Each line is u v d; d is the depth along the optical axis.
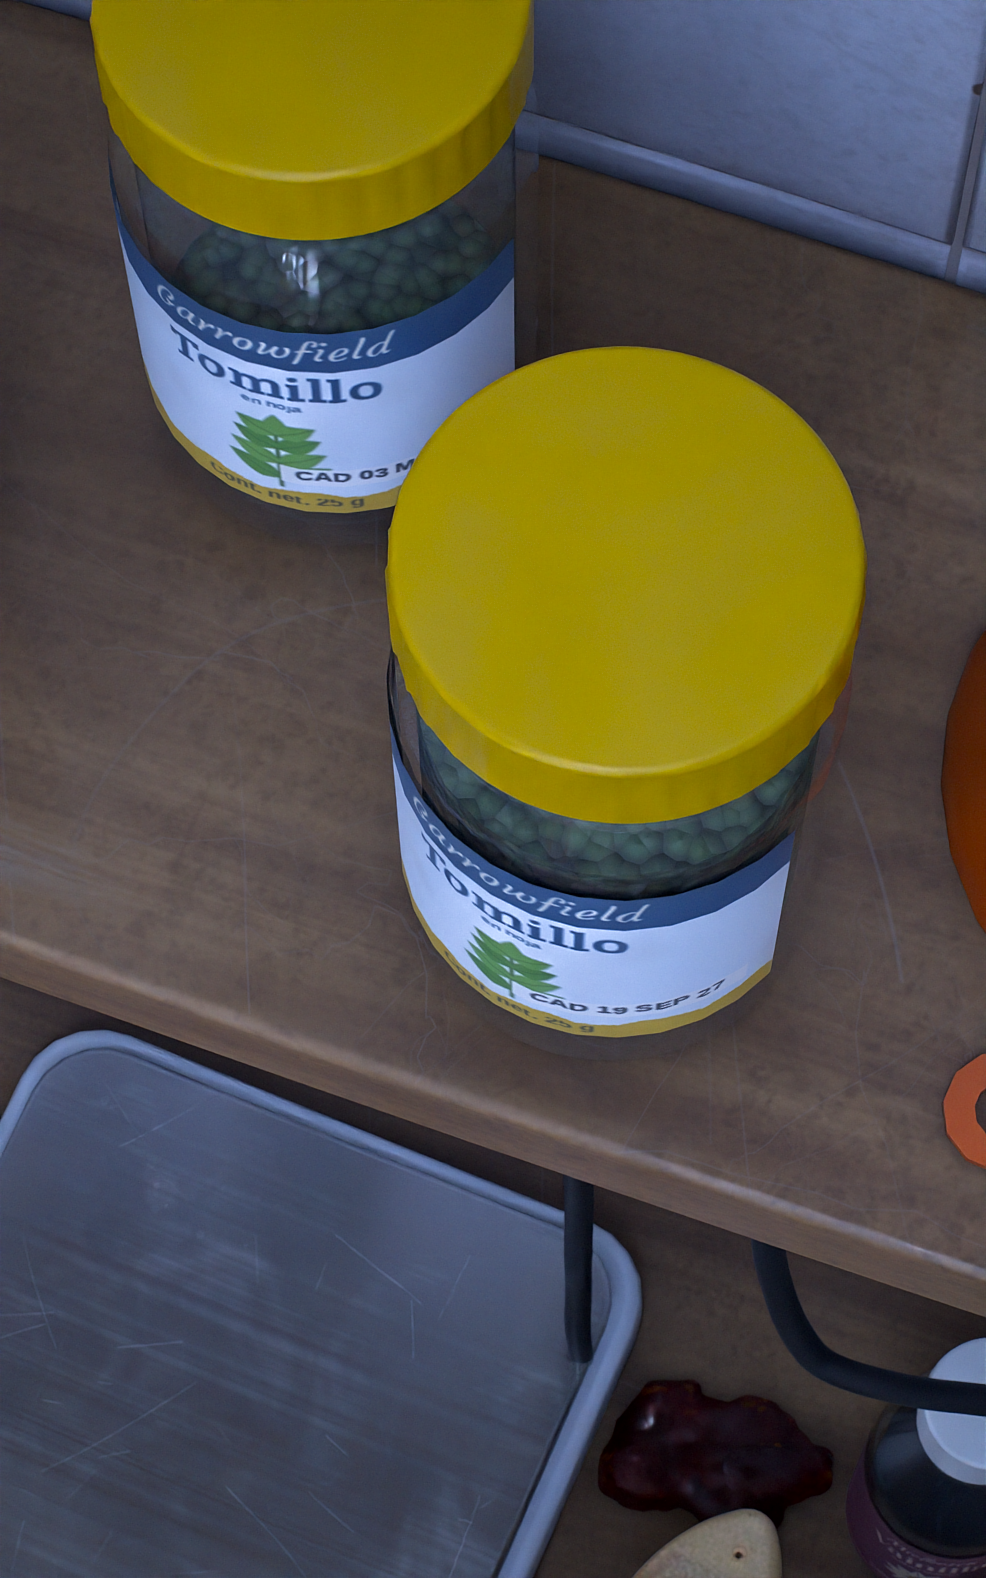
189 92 0.427
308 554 0.512
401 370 0.466
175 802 0.499
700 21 0.493
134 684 0.505
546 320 0.525
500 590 0.404
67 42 0.543
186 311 0.460
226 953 0.491
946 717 0.502
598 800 0.404
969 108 0.489
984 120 0.493
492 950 0.455
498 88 0.427
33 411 0.520
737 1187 0.479
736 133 0.515
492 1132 0.490
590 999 0.459
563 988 0.457
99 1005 0.502
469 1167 0.936
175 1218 0.901
